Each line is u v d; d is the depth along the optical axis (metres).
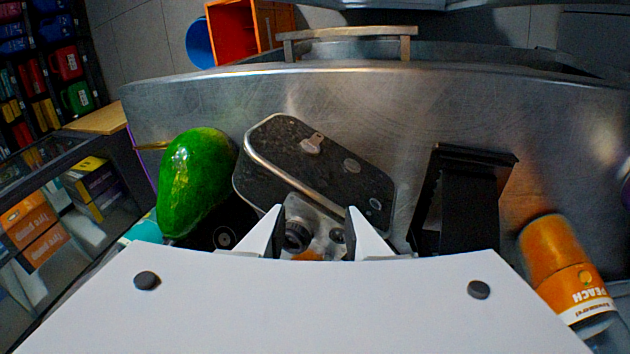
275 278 0.055
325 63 0.202
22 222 0.416
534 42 0.739
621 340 0.115
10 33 0.785
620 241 0.162
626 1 0.095
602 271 0.186
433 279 0.054
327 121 0.204
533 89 0.143
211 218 0.230
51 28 1.043
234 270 0.057
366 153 0.208
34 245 0.444
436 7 0.704
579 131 0.141
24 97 1.121
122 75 1.441
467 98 0.163
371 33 0.235
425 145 0.189
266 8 0.752
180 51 1.214
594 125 0.134
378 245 0.094
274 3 0.801
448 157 0.177
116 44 1.331
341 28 0.241
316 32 0.250
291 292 0.051
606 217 0.159
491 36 0.792
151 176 0.329
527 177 0.173
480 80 0.154
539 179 0.170
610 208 0.154
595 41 0.470
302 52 0.782
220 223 0.235
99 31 1.327
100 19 1.276
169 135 0.271
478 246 0.152
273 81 0.201
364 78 0.179
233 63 0.449
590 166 0.148
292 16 0.954
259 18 0.714
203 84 0.222
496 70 0.154
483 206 0.167
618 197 0.146
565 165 0.157
